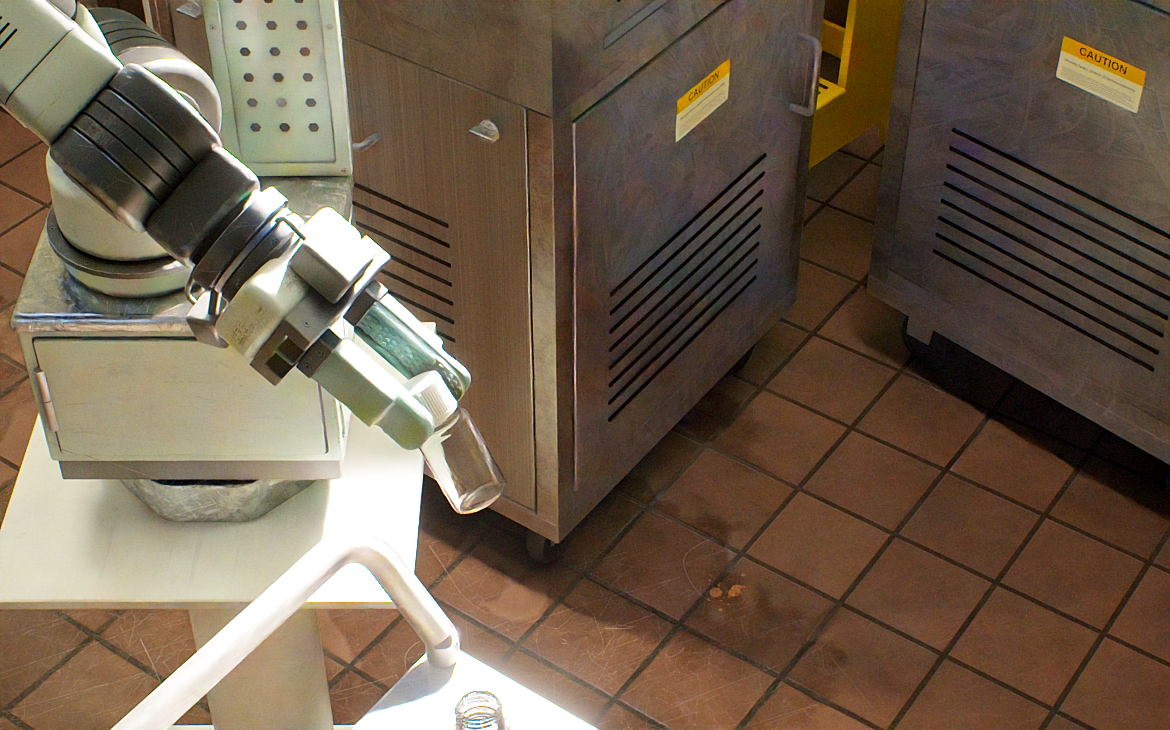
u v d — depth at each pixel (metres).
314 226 1.060
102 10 1.441
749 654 2.450
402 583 1.336
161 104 1.019
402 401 1.039
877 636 2.473
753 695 2.398
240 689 1.828
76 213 1.443
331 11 1.500
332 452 1.564
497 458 2.398
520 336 2.227
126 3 3.607
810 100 2.462
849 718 2.369
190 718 2.371
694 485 2.690
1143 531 2.618
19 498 1.648
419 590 1.342
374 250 1.077
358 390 1.040
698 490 2.682
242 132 1.581
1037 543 2.601
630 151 2.156
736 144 2.395
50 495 1.651
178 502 1.608
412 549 1.600
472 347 2.298
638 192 2.215
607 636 2.474
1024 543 2.601
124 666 2.436
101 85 1.034
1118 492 2.677
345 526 1.621
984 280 2.616
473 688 1.344
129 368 1.496
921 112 2.556
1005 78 2.418
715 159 2.359
